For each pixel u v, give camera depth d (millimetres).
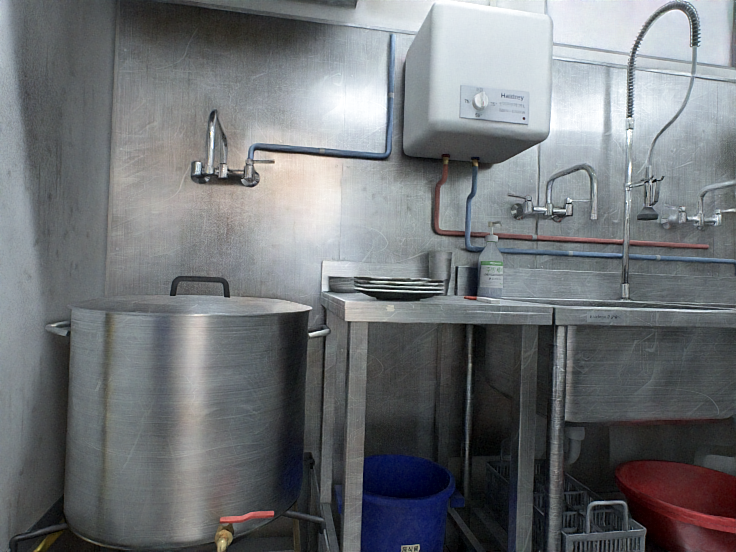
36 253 1006
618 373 1094
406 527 1205
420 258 1580
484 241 1622
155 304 877
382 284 1014
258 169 1486
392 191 1563
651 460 1512
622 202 1720
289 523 1502
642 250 1734
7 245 899
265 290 1488
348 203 1537
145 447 831
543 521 1137
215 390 859
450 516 1421
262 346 914
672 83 1760
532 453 1027
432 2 1594
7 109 883
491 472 1419
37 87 985
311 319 1514
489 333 1430
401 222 1569
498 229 1631
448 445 1538
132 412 832
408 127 1466
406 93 1506
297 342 1009
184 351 840
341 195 1535
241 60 1477
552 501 1046
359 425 959
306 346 1077
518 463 1023
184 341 840
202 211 1455
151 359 832
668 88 1756
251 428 900
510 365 1293
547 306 1008
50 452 1102
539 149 1663
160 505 832
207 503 854
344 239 1534
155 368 832
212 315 852
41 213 1021
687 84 1771
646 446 1737
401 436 1566
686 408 1127
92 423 855
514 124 1287
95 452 850
